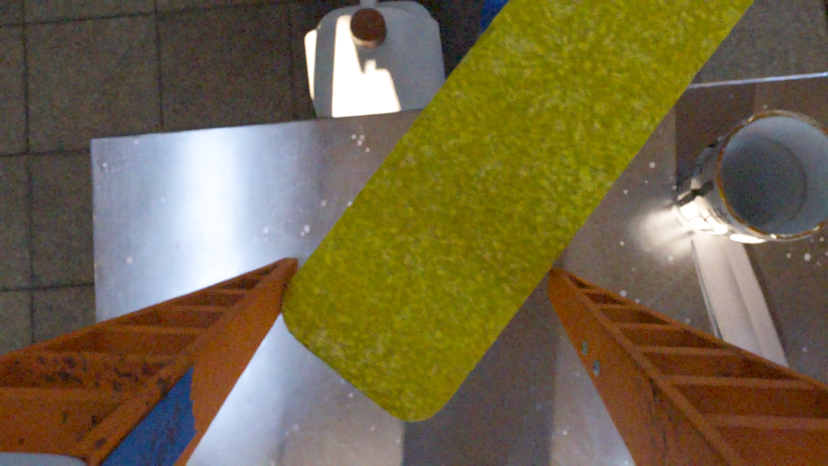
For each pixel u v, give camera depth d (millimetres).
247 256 457
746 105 462
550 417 444
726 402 96
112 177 464
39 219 1336
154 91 1358
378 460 443
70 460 68
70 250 1329
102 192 463
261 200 461
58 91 1361
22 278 1325
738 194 449
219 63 1362
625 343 113
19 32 1375
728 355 110
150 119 1353
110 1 1378
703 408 97
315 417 446
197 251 458
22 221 1336
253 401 448
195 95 1357
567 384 446
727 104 463
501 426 444
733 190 450
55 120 1356
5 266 1328
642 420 99
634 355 107
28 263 1328
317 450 444
